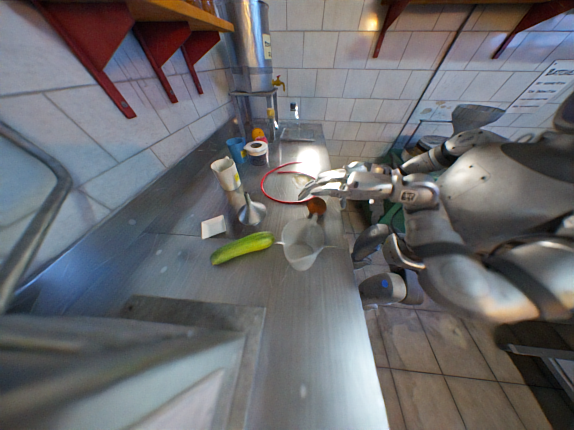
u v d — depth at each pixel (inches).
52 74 9.94
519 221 8.62
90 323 5.36
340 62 32.76
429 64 31.84
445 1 24.38
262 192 20.79
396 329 35.32
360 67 33.11
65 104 10.57
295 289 12.11
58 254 10.68
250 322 10.06
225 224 16.77
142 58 15.33
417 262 18.07
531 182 8.46
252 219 16.49
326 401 8.17
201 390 4.57
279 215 17.78
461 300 6.55
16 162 8.88
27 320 4.65
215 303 11.01
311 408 8.00
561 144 8.29
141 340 4.32
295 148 30.98
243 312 10.63
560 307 5.55
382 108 38.86
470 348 33.10
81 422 2.02
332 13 27.71
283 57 32.90
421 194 9.31
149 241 15.16
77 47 10.63
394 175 10.53
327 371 8.95
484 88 34.12
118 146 13.78
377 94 36.64
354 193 11.09
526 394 28.60
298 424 7.65
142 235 15.66
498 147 10.75
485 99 35.65
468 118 27.58
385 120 41.02
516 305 6.04
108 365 2.50
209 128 27.13
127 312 10.58
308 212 18.16
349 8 27.11
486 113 25.92
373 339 34.04
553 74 31.31
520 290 6.17
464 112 27.81
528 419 26.61
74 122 11.07
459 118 28.73
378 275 21.18
